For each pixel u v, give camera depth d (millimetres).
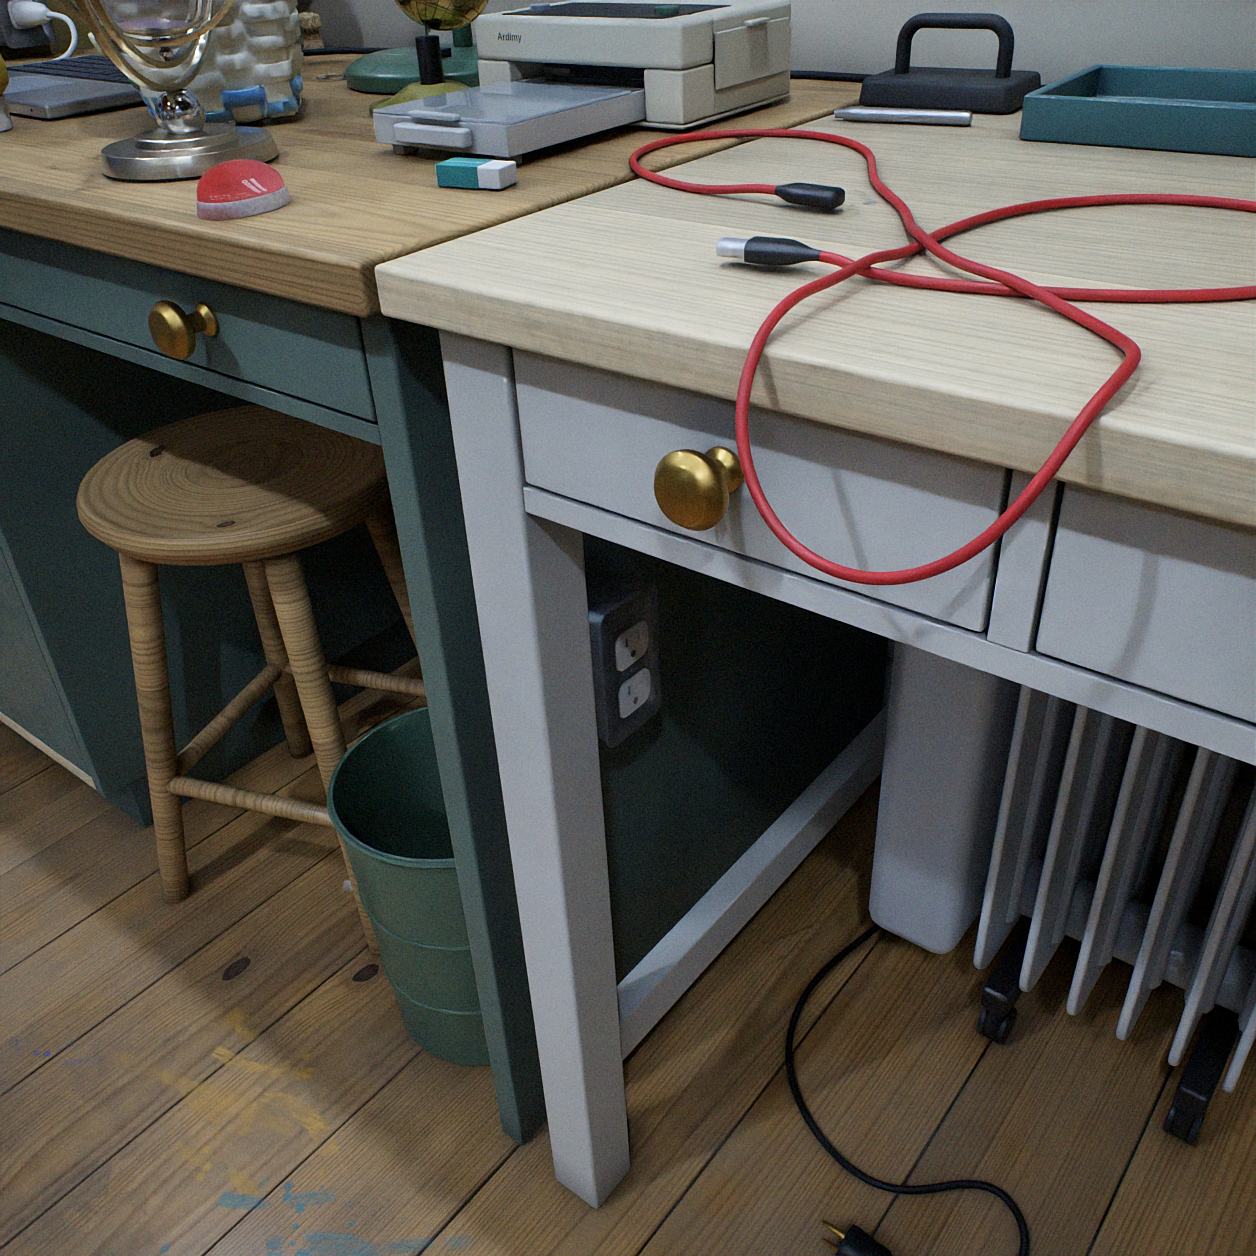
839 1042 1028
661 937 1041
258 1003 1095
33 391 1052
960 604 432
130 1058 1050
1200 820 828
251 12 796
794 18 929
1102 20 793
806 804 1049
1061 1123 952
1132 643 395
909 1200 904
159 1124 992
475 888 796
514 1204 917
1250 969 904
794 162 662
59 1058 1053
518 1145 961
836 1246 866
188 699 1295
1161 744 821
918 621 448
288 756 1407
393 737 1017
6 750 1444
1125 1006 890
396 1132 974
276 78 830
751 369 405
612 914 953
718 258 505
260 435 1080
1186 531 366
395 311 527
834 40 916
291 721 1358
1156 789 848
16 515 1075
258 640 1347
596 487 529
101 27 638
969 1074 997
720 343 420
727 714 1005
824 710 1176
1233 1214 883
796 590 481
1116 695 408
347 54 1208
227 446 1063
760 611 993
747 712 1035
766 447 456
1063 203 545
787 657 1066
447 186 649
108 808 1342
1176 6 762
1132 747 781
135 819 1317
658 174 653
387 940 956
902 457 419
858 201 579
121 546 931
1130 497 350
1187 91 727
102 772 1236
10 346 1024
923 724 893
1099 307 427
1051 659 421
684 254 513
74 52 1354
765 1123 965
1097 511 381
